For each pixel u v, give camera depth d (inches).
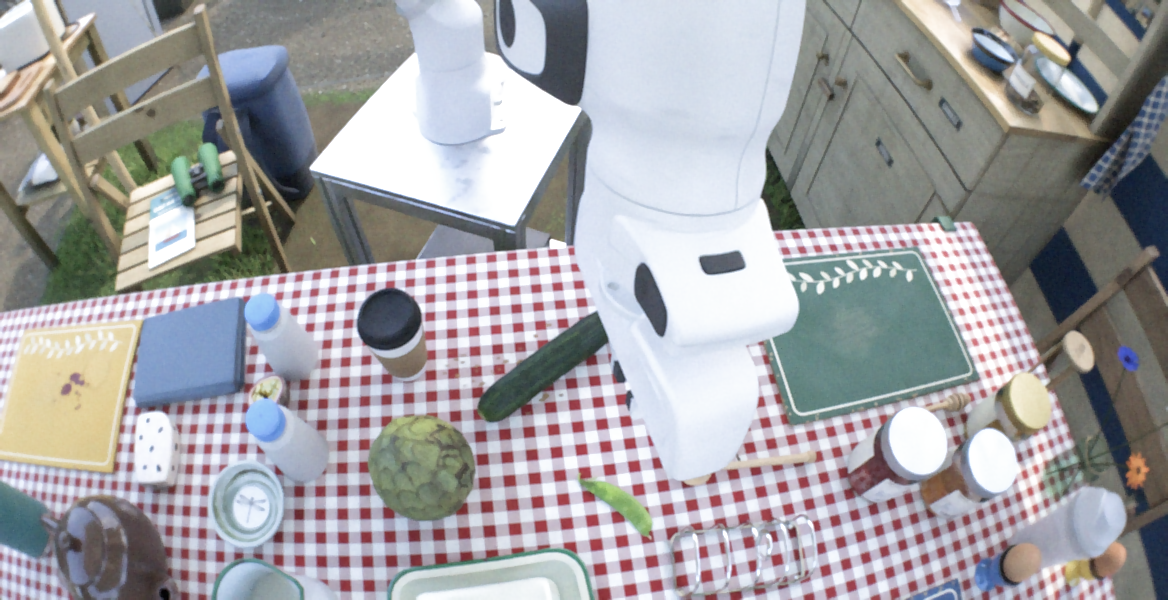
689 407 11.00
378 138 37.32
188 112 38.87
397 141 37.19
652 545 20.99
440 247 52.31
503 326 25.94
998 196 38.96
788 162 68.23
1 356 21.74
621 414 23.99
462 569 19.44
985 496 18.54
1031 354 26.79
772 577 20.36
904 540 21.14
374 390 23.75
